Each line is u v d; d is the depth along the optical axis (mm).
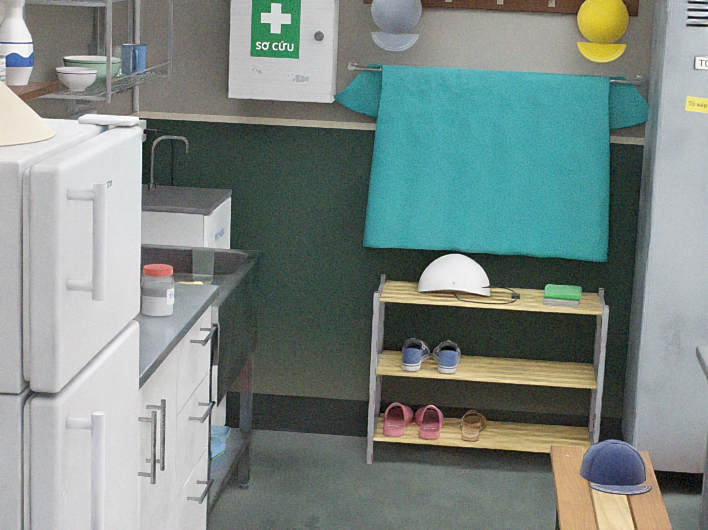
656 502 3957
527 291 5573
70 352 2497
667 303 5129
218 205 5264
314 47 5375
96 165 2587
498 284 5488
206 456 4361
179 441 3960
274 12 5364
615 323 5618
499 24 5447
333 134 5581
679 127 5011
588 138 5380
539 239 5456
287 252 5683
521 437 5553
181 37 5564
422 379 5729
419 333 5696
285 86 5412
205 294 4164
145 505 3602
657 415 5207
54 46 4535
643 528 3775
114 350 2793
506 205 5444
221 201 5316
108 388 2762
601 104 5358
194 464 4186
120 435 2875
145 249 5069
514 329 5658
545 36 5439
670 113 5005
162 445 3561
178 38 5566
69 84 4278
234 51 5405
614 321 5617
